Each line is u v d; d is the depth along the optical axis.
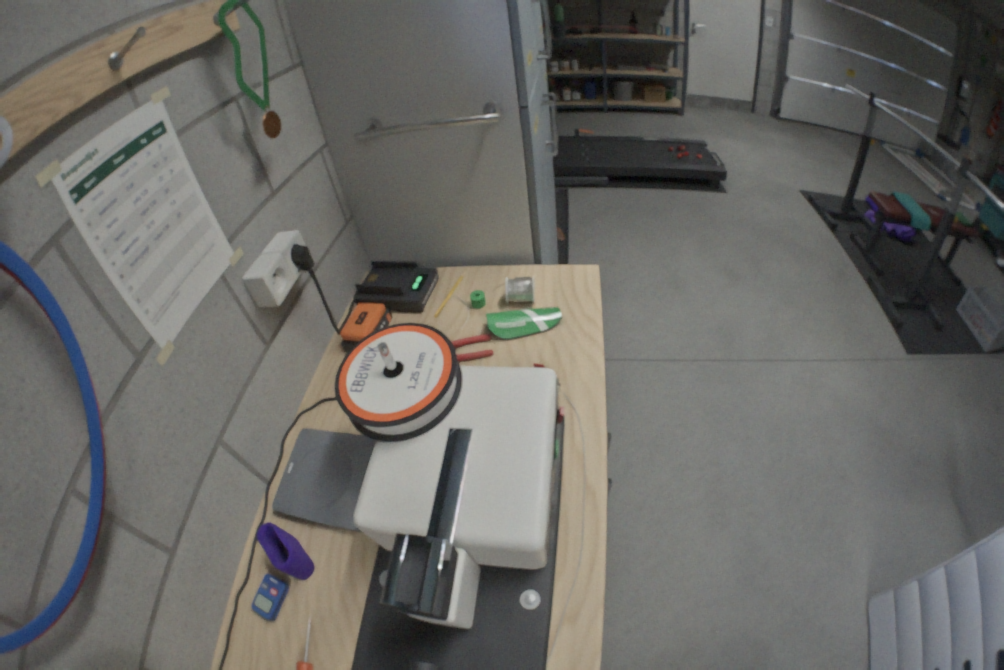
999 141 2.623
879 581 0.930
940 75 2.597
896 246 2.172
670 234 2.440
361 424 0.545
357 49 0.660
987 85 2.216
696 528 1.273
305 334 0.801
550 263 1.365
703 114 4.056
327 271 0.876
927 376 1.443
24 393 0.223
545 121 1.202
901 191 2.760
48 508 0.231
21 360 0.221
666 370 1.757
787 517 1.218
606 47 3.929
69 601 0.202
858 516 1.130
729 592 1.092
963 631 0.390
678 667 0.958
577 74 3.872
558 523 0.547
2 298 0.193
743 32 3.429
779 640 0.927
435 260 1.047
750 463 1.397
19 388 0.216
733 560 1.164
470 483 0.475
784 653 0.889
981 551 0.447
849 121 3.708
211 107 0.477
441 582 0.351
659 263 2.257
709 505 1.321
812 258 2.164
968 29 1.837
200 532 0.478
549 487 0.471
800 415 1.488
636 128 3.762
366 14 0.605
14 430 0.203
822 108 3.726
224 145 0.525
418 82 0.711
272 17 0.553
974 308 1.631
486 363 0.795
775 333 1.809
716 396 1.628
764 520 1.234
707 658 0.956
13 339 0.210
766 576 1.094
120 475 0.352
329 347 0.876
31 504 0.208
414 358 0.566
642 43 3.813
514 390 0.560
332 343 0.884
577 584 0.504
